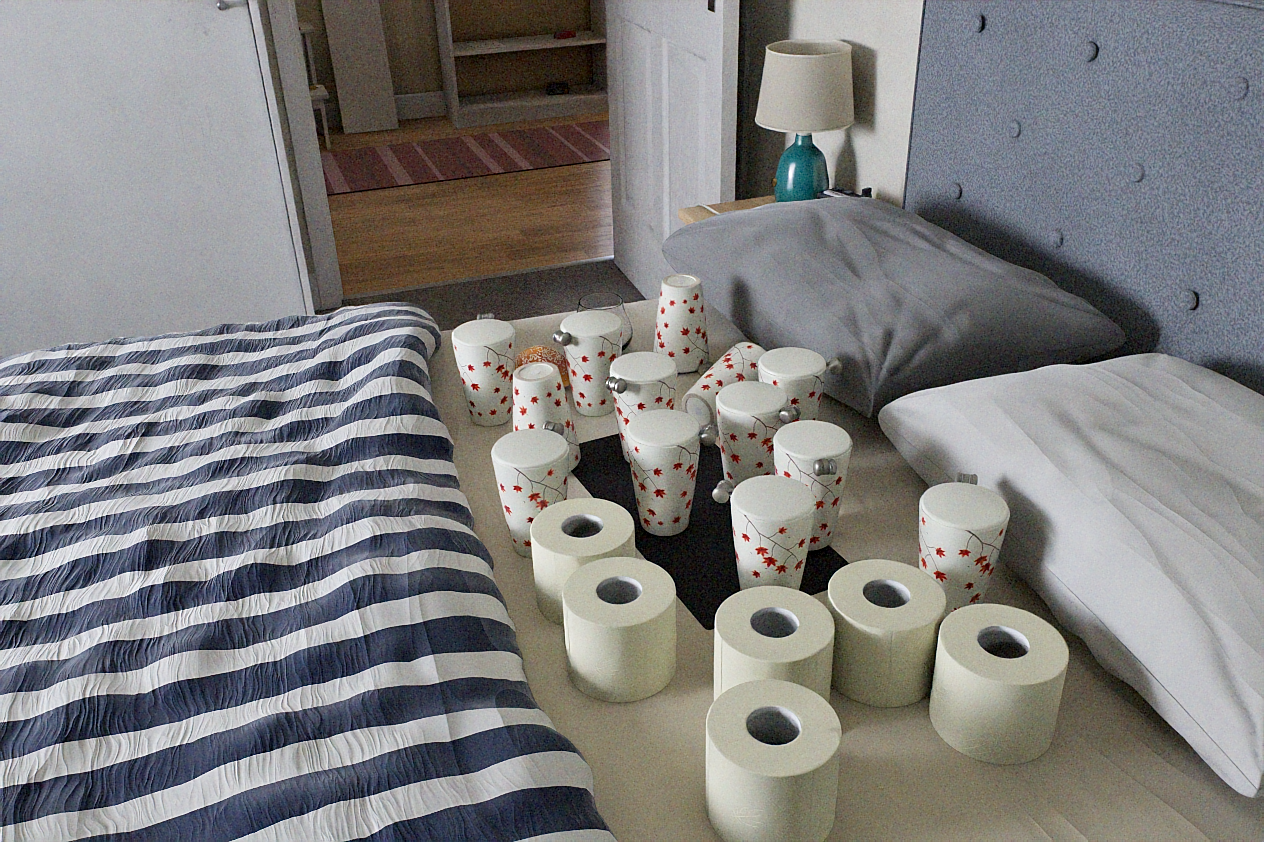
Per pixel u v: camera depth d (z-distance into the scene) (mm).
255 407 1497
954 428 1288
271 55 3117
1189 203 1499
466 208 4327
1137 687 1025
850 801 980
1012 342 1519
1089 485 1121
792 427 1281
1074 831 944
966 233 1976
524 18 5547
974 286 1574
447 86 5455
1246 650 936
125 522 1265
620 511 1218
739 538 1159
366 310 1772
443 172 4742
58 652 1089
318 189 3312
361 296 3562
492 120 5461
